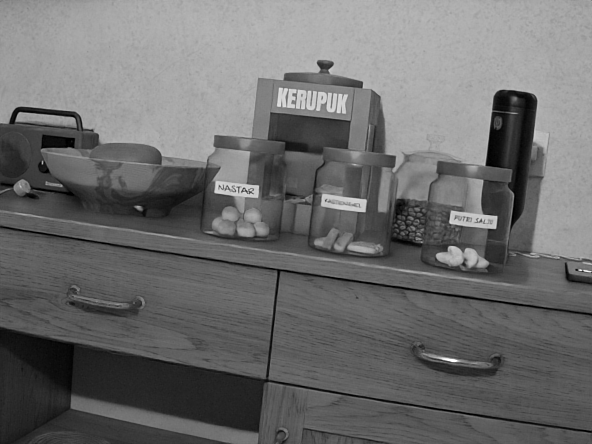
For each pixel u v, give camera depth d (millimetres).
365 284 1147
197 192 1401
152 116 1664
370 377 1156
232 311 1195
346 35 1562
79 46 1689
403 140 1554
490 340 1114
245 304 1189
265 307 1183
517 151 1237
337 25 1564
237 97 1620
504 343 1110
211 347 1207
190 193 1381
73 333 1258
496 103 1251
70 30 1691
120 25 1665
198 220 1410
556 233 1502
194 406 1654
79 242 1242
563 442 1101
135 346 1235
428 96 1536
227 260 1178
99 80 1685
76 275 1248
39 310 1269
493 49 1501
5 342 1433
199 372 1645
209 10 1619
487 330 1114
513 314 1104
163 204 1376
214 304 1200
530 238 1514
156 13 1645
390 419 1155
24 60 1722
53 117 1716
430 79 1533
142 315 1228
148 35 1652
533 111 1239
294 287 1171
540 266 1300
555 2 1468
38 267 1263
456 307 1121
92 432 1601
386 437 1158
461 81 1520
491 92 1509
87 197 1355
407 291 1135
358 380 1161
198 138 1645
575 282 1165
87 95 1694
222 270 1193
